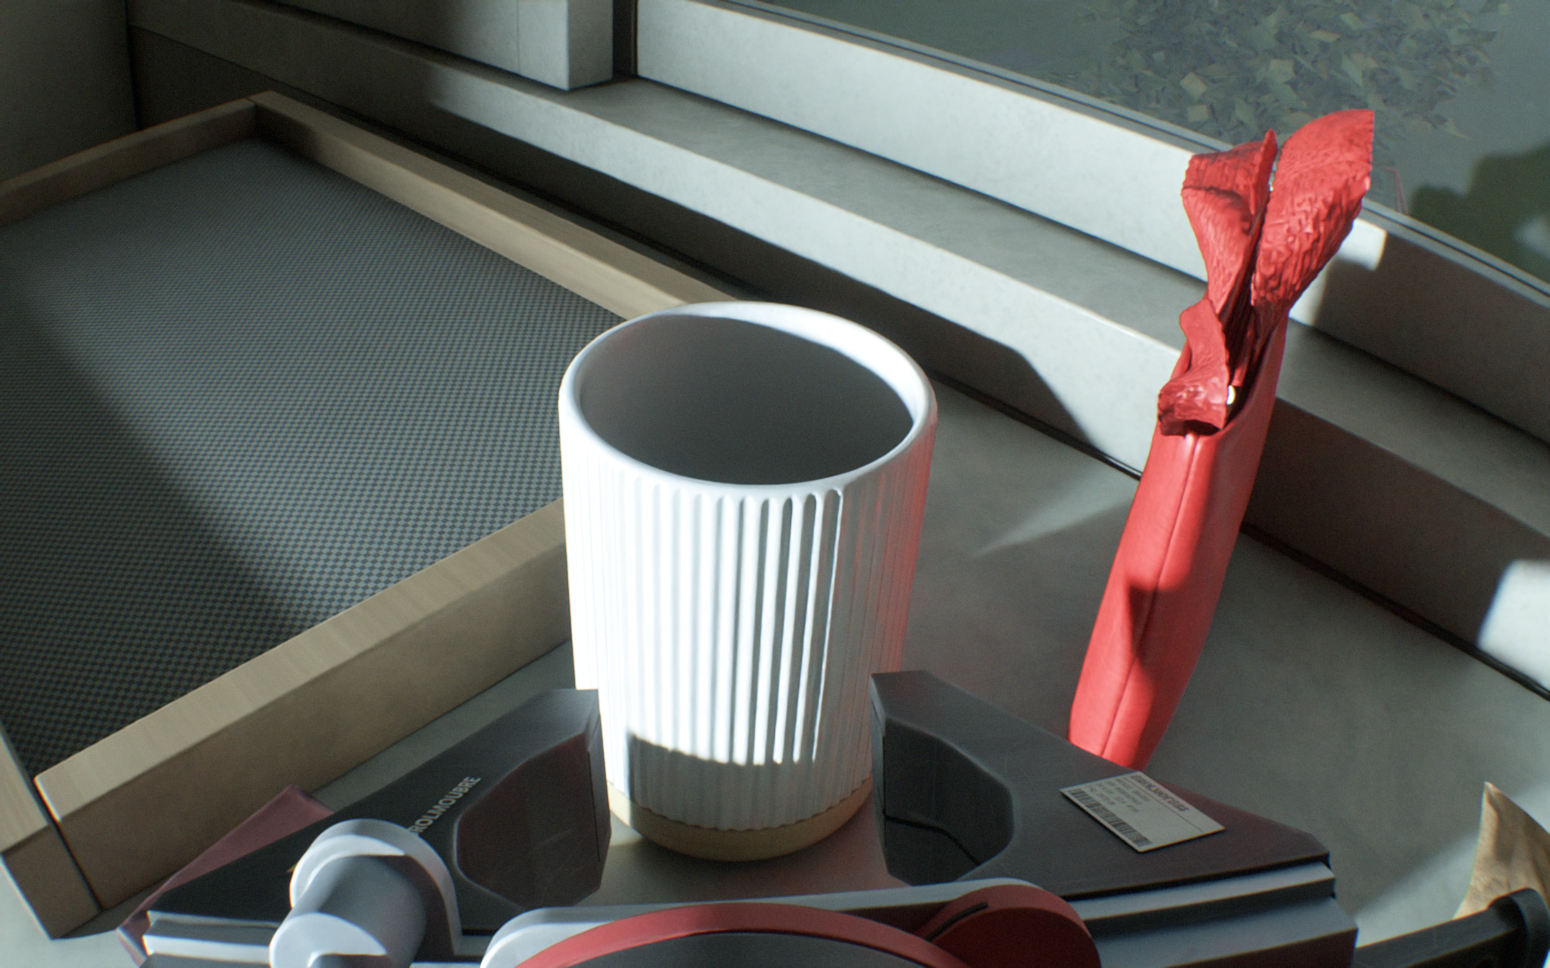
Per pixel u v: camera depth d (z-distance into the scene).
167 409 0.395
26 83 0.888
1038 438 0.431
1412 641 0.344
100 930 0.241
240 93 0.817
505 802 0.155
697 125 0.543
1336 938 0.103
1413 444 0.346
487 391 0.411
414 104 0.652
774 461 0.292
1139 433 0.409
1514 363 0.347
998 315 0.433
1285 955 0.103
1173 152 0.414
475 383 0.415
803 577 0.225
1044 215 0.466
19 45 0.864
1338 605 0.358
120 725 0.275
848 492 0.218
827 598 0.230
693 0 0.554
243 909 0.116
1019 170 0.466
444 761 0.161
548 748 0.165
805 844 0.273
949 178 0.491
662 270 0.452
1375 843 0.278
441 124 0.640
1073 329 0.412
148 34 0.921
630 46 0.592
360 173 0.563
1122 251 0.450
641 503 0.220
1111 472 0.415
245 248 0.504
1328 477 0.361
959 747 0.157
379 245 0.507
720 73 0.558
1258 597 0.361
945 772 0.161
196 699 0.261
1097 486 0.408
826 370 0.273
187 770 0.250
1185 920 0.111
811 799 0.263
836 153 0.519
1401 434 0.350
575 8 0.554
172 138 0.591
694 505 0.215
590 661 0.257
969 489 0.403
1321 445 0.359
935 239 0.448
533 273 0.487
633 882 0.269
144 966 0.107
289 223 0.526
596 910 0.095
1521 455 0.345
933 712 0.171
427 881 0.109
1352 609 0.357
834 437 0.281
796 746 0.251
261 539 0.340
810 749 0.253
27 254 0.503
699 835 0.266
